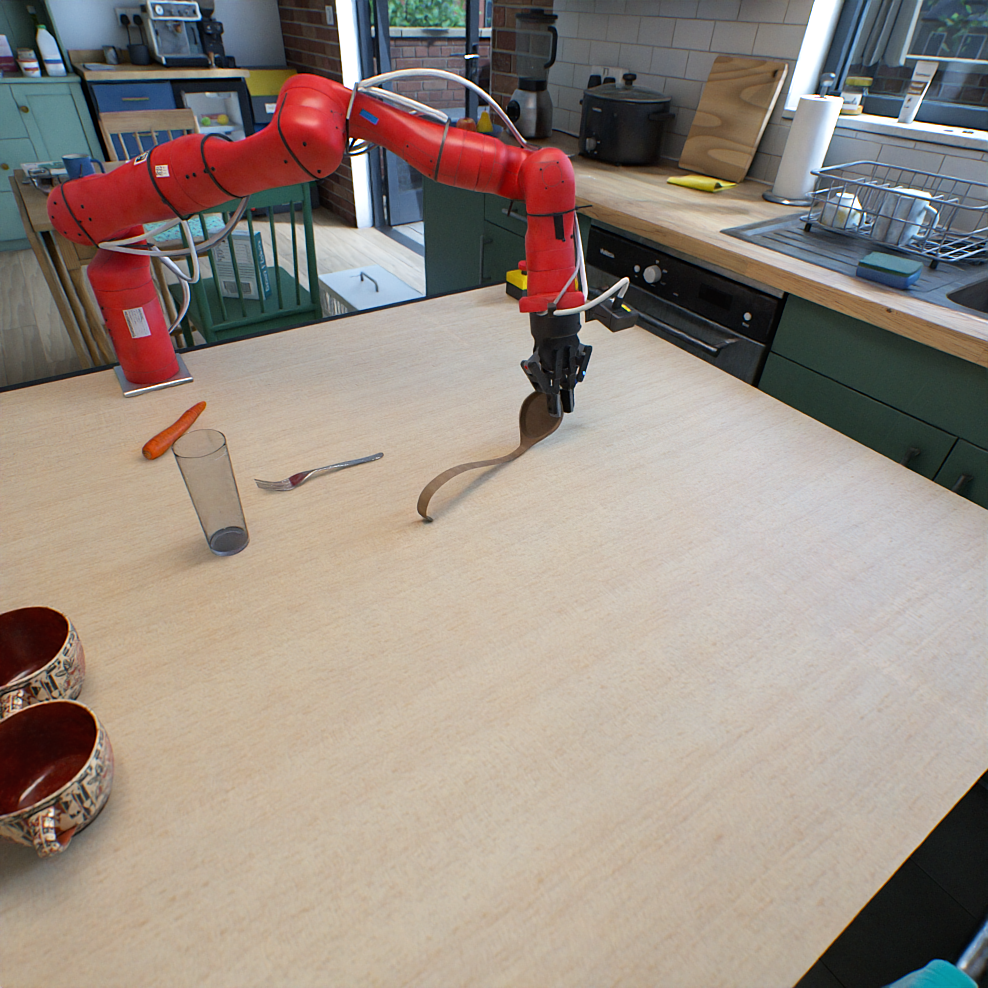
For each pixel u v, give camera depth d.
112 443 0.982
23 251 3.785
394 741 0.607
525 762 0.594
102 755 0.517
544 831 0.545
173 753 0.590
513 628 0.719
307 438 1.008
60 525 0.831
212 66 3.817
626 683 0.666
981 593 0.785
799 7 1.598
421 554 0.809
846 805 0.571
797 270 1.226
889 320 1.099
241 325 2.044
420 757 0.595
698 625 0.731
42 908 0.490
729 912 0.501
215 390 1.119
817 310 1.241
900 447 1.194
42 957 0.466
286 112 0.749
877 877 0.525
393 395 1.122
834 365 1.249
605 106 1.866
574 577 0.785
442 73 0.786
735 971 0.471
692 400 1.142
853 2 1.603
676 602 0.758
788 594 0.773
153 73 3.633
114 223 0.913
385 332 1.327
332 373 1.180
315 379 1.160
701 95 1.897
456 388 1.149
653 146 1.909
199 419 1.043
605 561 0.809
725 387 1.184
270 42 4.316
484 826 0.547
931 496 0.938
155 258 2.601
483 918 0.493
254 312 2.082
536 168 0.804
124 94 3.630
